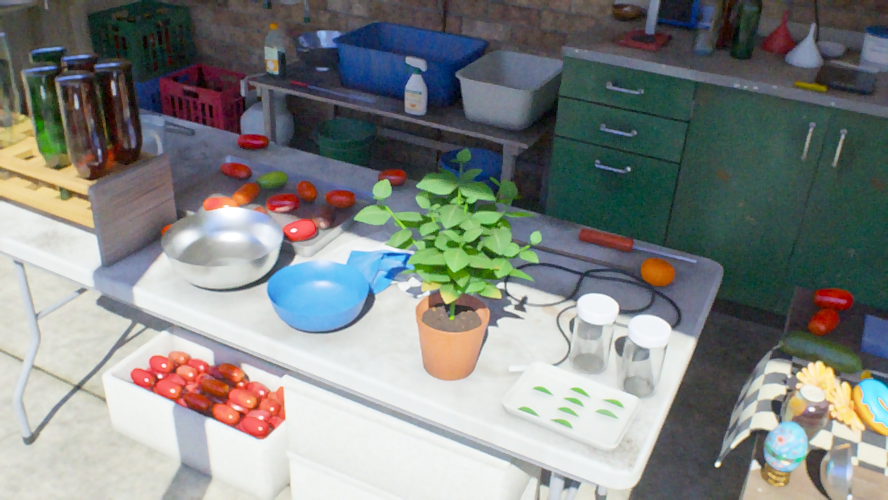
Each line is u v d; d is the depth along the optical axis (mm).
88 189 1600
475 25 3565
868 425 1354
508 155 3108
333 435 1894
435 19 3639
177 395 2228
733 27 3058
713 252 2859
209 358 2424
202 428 2122
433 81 3277
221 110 4007
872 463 1275
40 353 2633
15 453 2244
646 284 1707
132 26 3897
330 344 1493
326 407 1862
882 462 1278
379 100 3387
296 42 3731
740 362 2762
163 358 2329
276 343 1491
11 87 3182
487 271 1310
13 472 2182
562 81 2850
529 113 3122
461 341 1358
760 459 1280
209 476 2209
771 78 2540
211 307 1578
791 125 2556
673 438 2422
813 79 2582
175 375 2343
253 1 4004
